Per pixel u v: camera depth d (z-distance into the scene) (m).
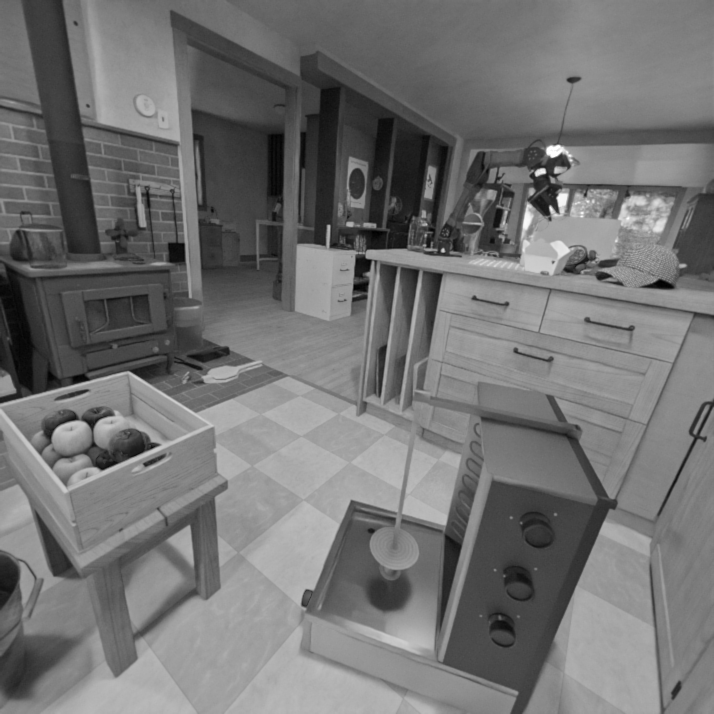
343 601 0.920
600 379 1.293
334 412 2.042
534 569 0.646
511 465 0.634
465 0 2.335
